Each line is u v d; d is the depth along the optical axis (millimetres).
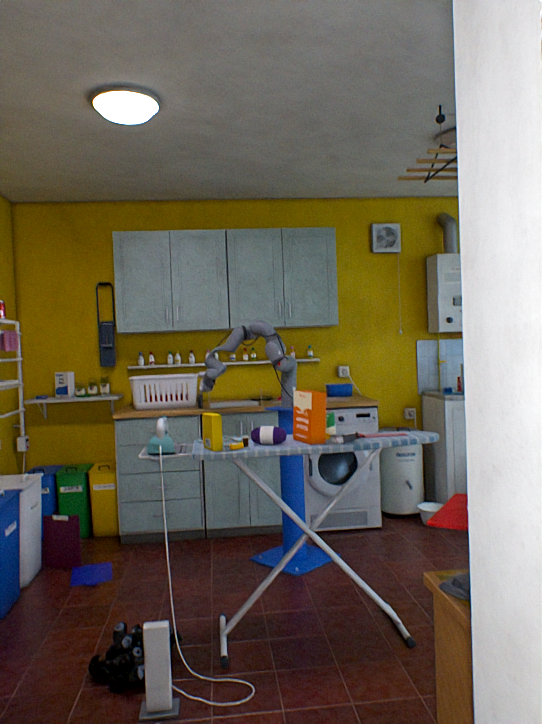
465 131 748
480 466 745
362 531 3993
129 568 3482
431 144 3384
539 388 603
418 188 4364
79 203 4359
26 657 2507
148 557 3653
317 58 2307
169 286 4122
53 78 2389
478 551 761
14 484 3299
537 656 628
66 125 2889
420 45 2236
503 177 658
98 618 2846
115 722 2045
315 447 2419
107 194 4193
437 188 4385
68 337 4372
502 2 645
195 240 4134
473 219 736
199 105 2712
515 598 670
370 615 2768
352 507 4006
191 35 2101
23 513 3239
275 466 3943
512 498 668
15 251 4321
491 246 692
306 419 2487
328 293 4236
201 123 2931
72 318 4372
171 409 3933
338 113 2871
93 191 4100
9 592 2978
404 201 4605
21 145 3141
